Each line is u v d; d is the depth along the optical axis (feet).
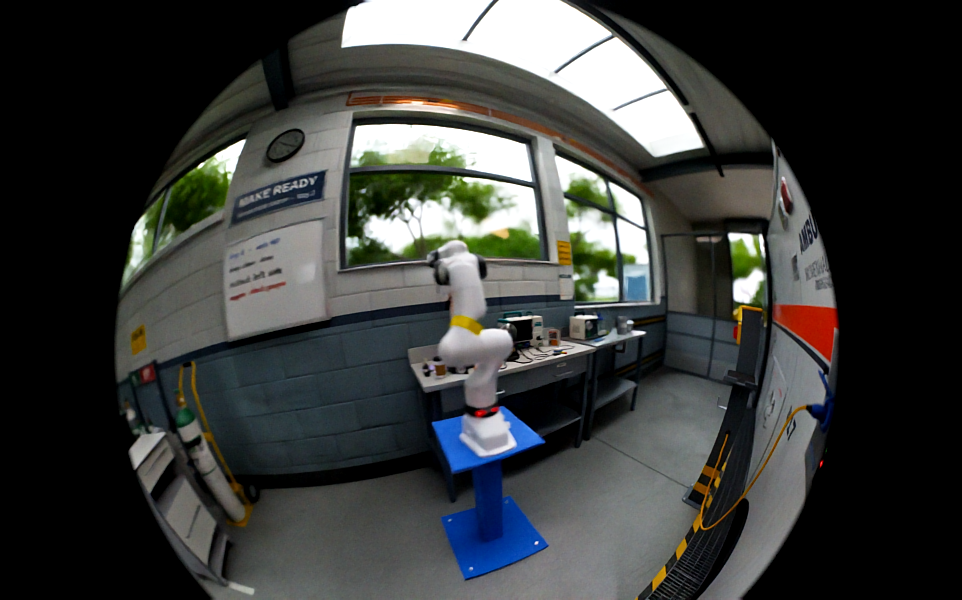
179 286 1.844
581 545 2.764
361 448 4.727
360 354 4.439
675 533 2.119
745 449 2.835
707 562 1.060
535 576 2.349
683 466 3.667
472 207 32.084
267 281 3.246
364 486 4.627
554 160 5.464
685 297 11.533
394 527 3.507
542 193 5.796
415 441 5.262
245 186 2.323
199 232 1.863
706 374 7.754
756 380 1.490
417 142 14.313
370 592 1.928
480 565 2.673
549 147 5.304
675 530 2.183
